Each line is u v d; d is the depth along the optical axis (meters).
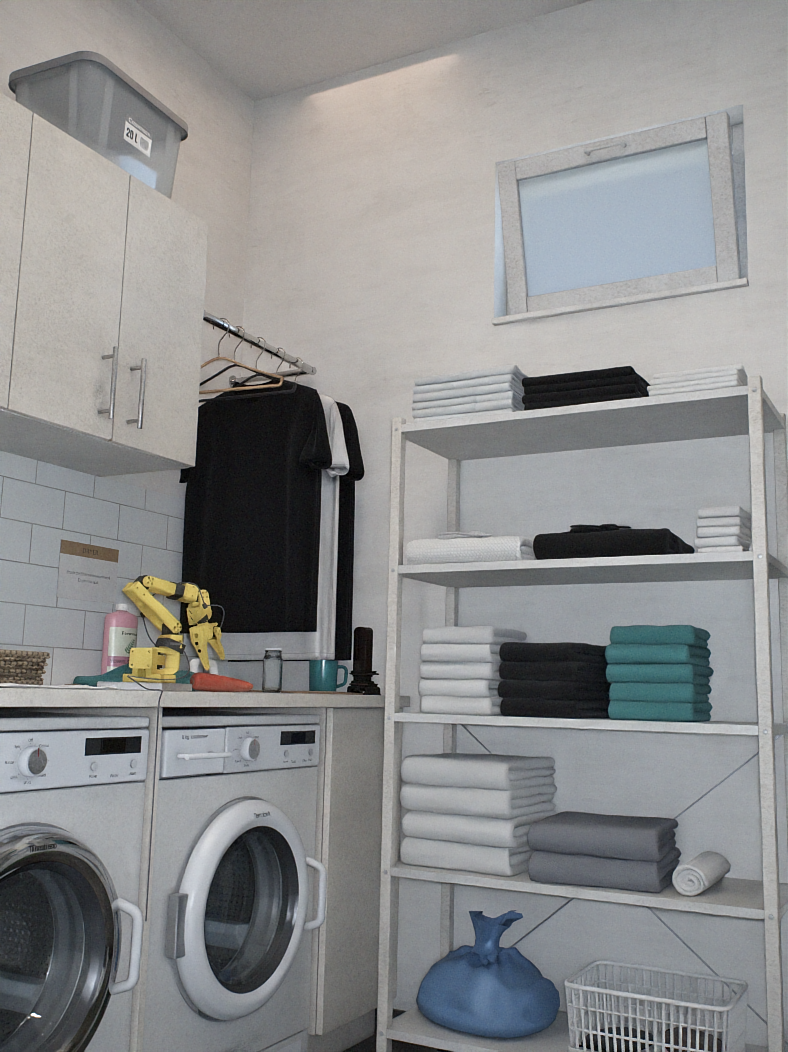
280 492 2.873
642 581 2.647
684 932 2.505
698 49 2.833
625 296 2.869
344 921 2.606
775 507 2.556
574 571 2.473
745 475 2.601
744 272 2.771
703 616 2.597
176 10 3.103
